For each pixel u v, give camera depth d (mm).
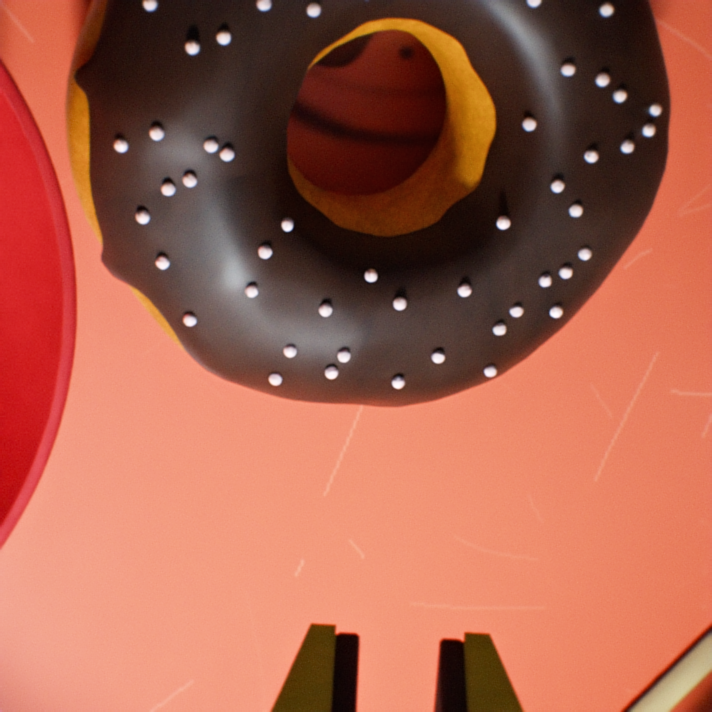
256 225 306
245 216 305
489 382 376
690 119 370
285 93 306
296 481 371
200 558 370
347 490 374
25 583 362
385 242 323
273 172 308
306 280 312
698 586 405
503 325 325
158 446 360
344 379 325
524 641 397
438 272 320
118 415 356
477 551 387
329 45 311
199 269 308
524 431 381
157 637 373
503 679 151
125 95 299
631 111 322
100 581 366
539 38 311
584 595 398
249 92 299
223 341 318
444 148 337
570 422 384
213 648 377
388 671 390
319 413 368
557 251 324
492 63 318
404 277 319
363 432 371
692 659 407
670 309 382
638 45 320
